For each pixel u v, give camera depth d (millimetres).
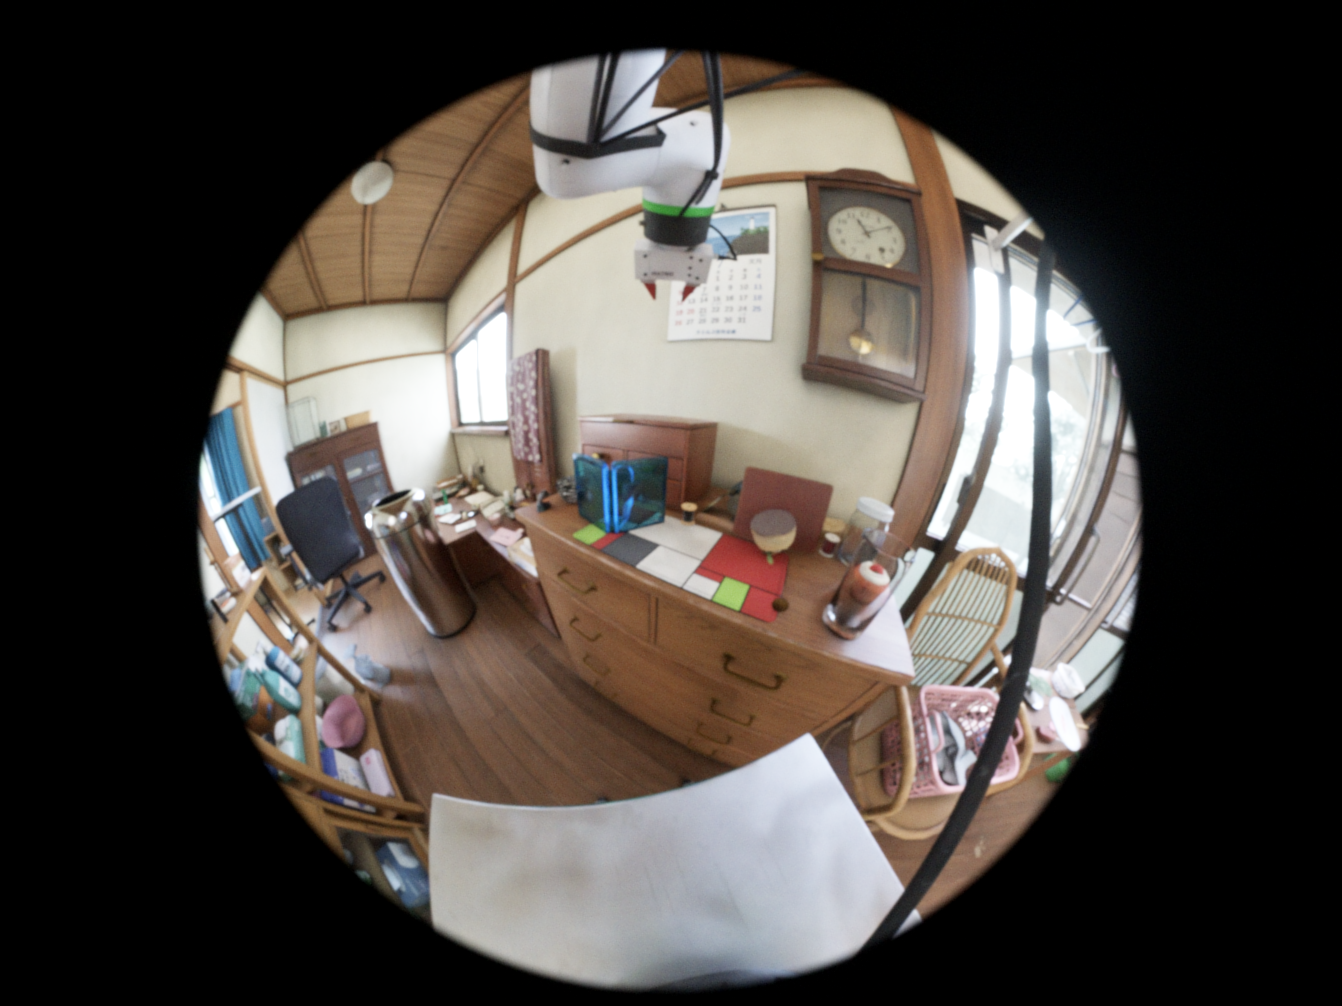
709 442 587
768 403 588
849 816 69
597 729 730
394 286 666
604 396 853
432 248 546
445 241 552
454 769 403
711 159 77
